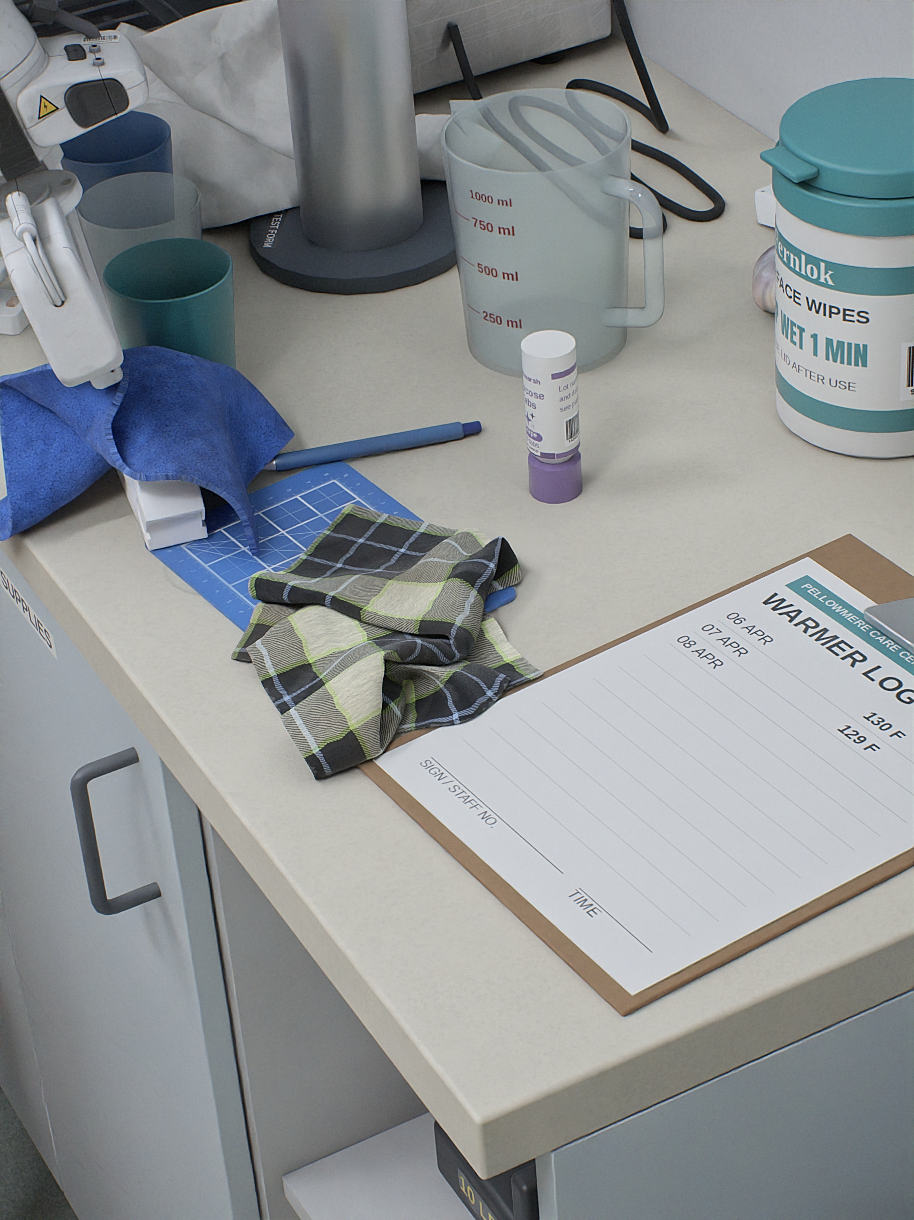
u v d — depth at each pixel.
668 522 1.605
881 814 1.383
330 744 1.434
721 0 1.977
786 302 1.623
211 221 1.906
